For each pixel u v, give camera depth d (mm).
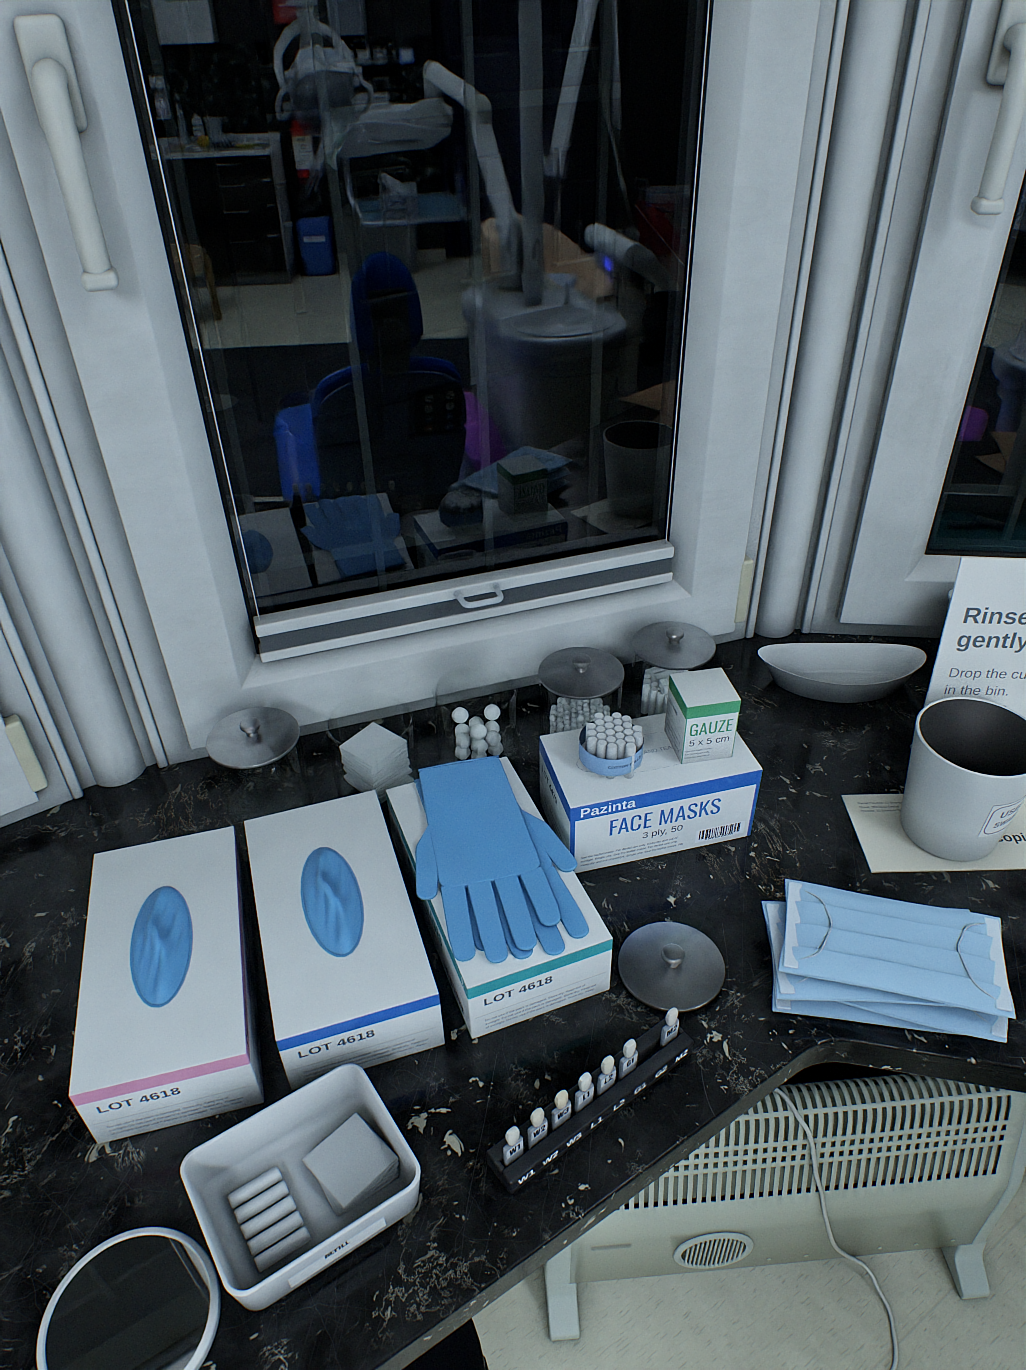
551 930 756
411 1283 617
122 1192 667
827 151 883
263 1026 774
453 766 908
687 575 1097
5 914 872
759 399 985
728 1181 1322
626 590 1095
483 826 843
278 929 767
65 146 627
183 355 797
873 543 1107
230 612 937
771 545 1136
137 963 739
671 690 885
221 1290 615
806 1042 752
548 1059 745
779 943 792
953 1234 1454
